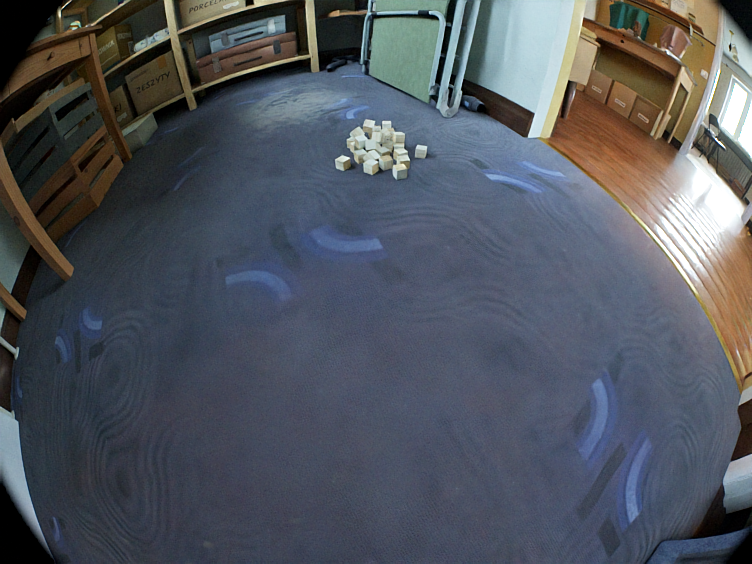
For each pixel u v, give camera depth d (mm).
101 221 493
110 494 152
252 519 195
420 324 340
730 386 229
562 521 189
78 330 296
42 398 184
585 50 575
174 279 373
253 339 322
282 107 815
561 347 320
